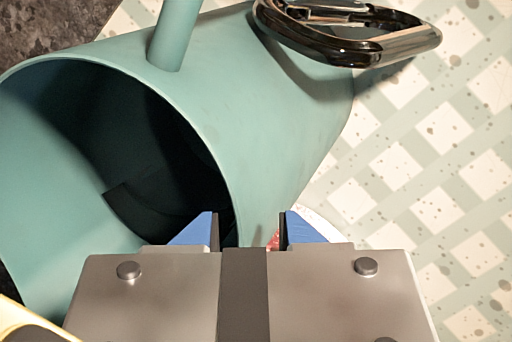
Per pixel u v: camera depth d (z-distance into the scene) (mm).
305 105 301
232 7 346
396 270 165
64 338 87
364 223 423
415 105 380
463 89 366
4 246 282
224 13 324
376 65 281
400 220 412
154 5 421
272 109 268
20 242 289
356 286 160
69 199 318
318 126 316
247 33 300
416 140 388
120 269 164
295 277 163
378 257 170
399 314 151
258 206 241
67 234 312
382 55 281
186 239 203
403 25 351
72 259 311
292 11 325
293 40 277
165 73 228
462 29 354
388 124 391
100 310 154
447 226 401
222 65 258
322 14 330
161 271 166
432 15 357
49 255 300
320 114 320
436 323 431
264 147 251
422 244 413
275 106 272
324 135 329
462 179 386
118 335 146
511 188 377
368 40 282
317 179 424
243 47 284
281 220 218
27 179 297
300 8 322
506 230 388
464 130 375
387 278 163
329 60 272
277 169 261
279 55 302
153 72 225
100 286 161
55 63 264
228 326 147
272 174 255
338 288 160
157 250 190
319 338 145
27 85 266
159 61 228
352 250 173
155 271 166
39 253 296
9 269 282
